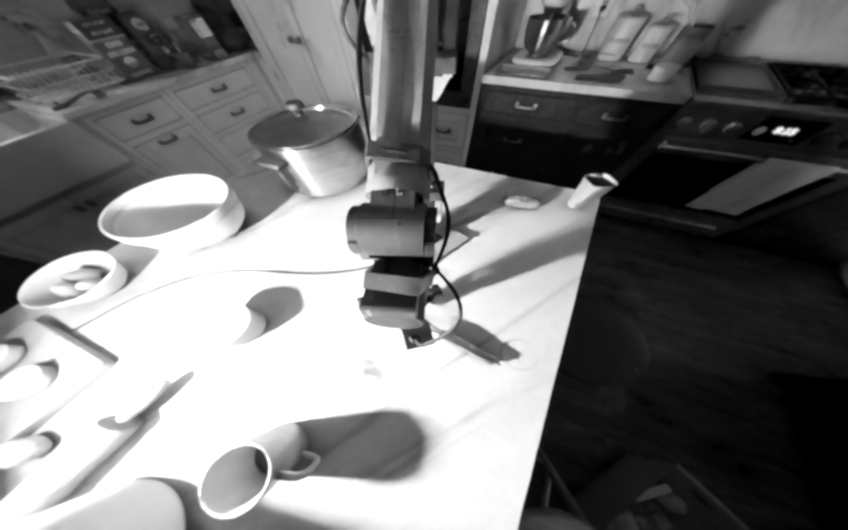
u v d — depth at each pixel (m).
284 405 0.369
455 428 0.345
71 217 1.219
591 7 1.150
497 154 1.557
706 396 1.087
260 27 1.364
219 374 0.397
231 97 1.550
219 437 0.347
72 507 0.253
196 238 0.469
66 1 1.157
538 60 1.156
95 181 1.226
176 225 0.568
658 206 1.453
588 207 0.602
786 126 0.937
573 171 1.478
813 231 1.287
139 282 0.510
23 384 0.359
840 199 1.107
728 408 1.058
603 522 0.725
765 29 1.032
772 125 0.948
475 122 1.411
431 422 0.350
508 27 1.160
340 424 0.352
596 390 1.113
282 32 1.345
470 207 0.615
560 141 1.328
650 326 1.280
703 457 0.965
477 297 0.466
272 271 0.510
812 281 1.406
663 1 1.061
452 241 0.533
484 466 0.320
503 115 1.315
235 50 1.506
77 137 1.093
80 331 0.449
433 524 0.291
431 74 0.171
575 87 1.066
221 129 1.586
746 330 1.253
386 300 0.180
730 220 1.369
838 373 1.125
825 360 1.159
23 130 1.199
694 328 1.267
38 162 1.038
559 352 0.402
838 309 1.304
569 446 0.998
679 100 0.980
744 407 1.059
